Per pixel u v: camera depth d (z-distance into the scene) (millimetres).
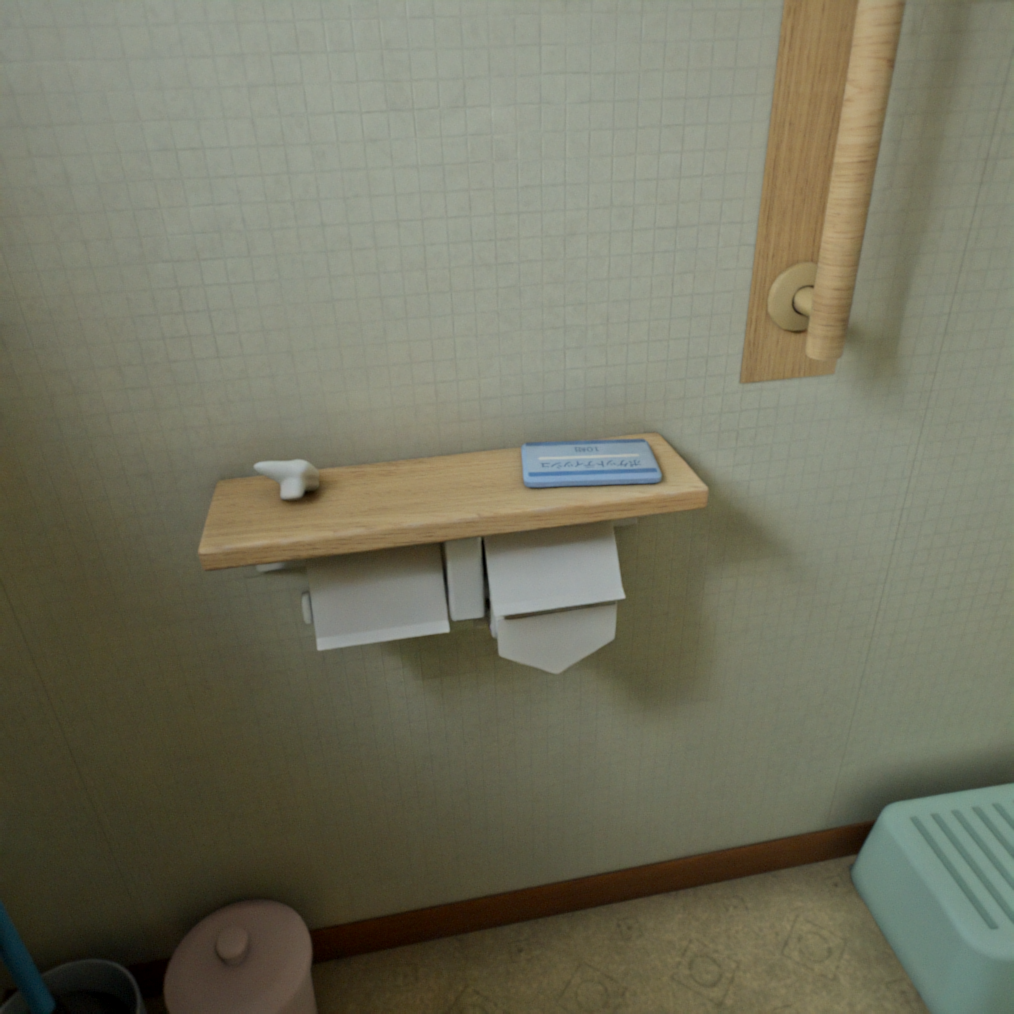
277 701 860
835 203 653
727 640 944
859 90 610
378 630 723
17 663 778
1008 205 749
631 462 703
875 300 769
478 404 742
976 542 945
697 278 725
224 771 892
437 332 702
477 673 895
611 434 784
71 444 688
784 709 1019
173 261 635
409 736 920
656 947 1076
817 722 1043
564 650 749
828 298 685
